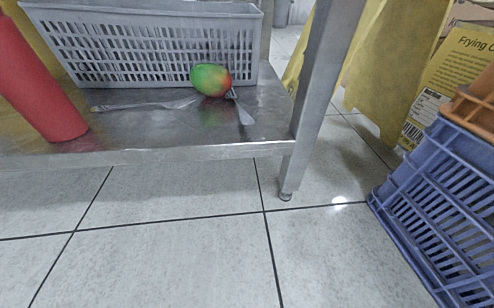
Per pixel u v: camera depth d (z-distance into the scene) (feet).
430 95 1.737
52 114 0.877
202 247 1.224
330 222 1.383
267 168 1.759
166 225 1.324
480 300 1.051
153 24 1.183
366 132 2.240
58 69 1.504
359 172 1.760
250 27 1.256
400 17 1.505
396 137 1.904
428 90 1.750
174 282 1.082
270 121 1.174
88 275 1.102
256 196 1.528
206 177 1.655
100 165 0.988
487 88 0.828
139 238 1.254
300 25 7.487
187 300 1.025
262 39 1.932
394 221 1.275
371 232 1.339
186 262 1.157
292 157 1.129
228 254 1.198
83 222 1.325
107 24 1.160
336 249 1.244
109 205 1.424
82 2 1.547
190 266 1.142
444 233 1.021
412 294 1.090
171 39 1.249
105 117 1.142
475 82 0.872
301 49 1.838
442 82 1.645
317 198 1.533
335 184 1.646
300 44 1.862
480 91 0.849
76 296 1.034
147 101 1.305
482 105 0.820
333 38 0.703
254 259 1.182
